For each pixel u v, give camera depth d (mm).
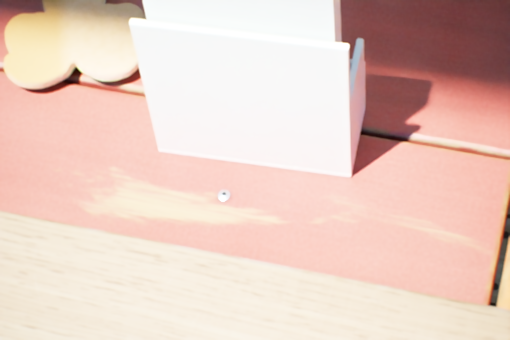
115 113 837
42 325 705
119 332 700
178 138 802
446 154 805
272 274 712
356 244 776
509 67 836
